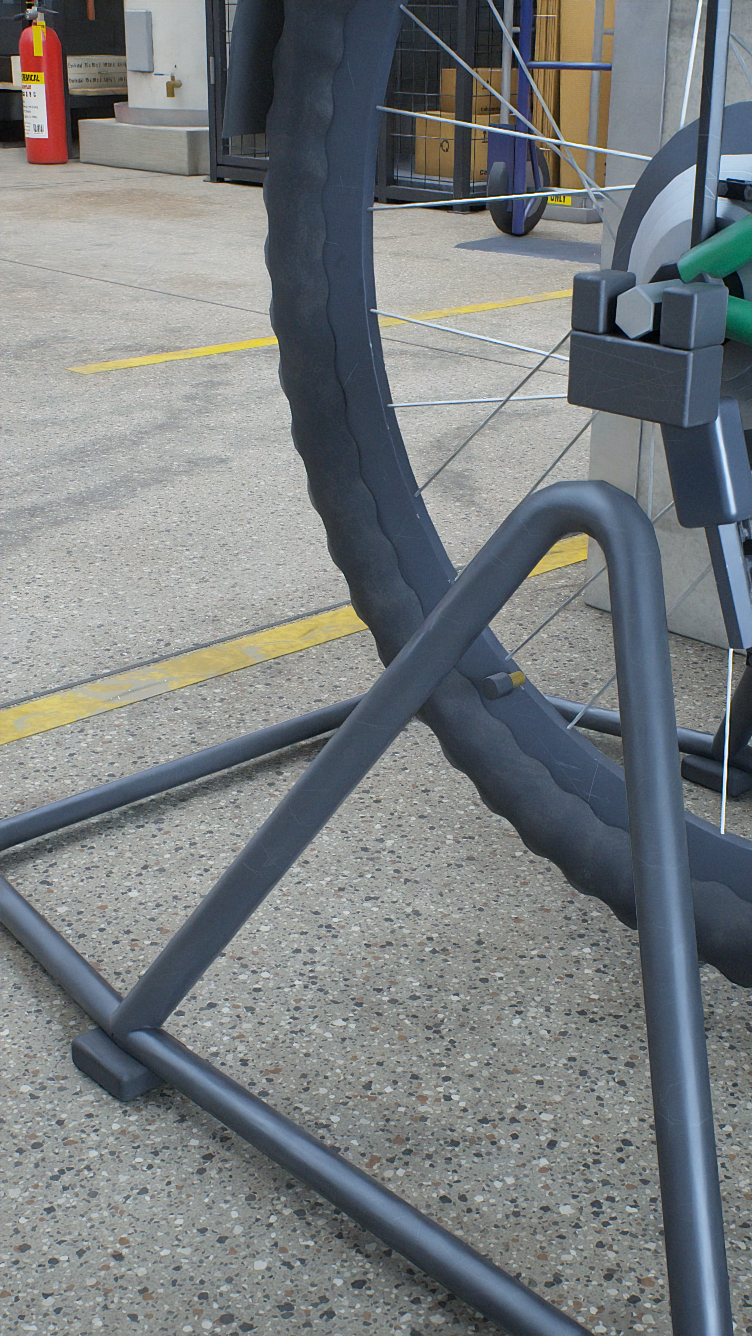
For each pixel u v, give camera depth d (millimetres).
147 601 1437
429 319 2736
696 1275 574
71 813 1025
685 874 607
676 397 634
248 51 898
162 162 4997
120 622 1388
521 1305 622
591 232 3796
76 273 3163
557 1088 796
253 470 1843
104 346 2498
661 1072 592
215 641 1347
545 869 997
